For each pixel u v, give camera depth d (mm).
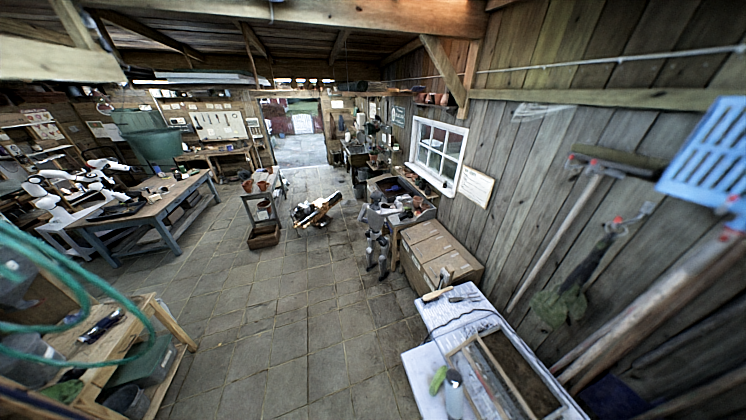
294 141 9476
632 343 930
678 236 779
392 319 2160
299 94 5308
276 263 2850
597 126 954
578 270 930
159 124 4507
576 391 1078
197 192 3988
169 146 1151
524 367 1073
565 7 1004
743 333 681
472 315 1393
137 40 2124
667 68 748
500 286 1662
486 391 985
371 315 2197
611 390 1009
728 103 541
